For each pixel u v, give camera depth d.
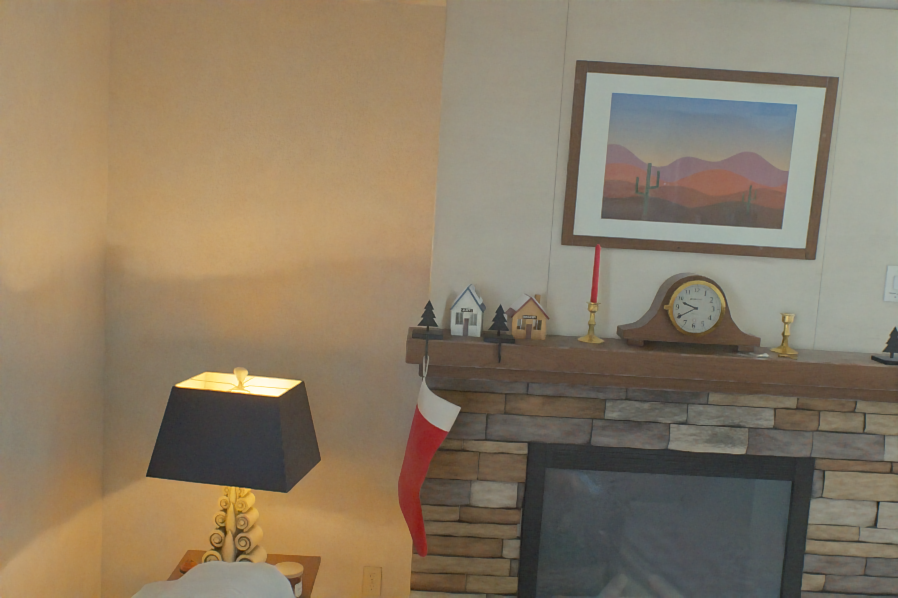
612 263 2.737
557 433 2.761
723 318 2.631
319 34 3.019
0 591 2.439
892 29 2.670
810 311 2.766
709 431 2.765
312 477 3.199
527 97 2.673
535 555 2.807
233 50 3.020
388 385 3.165
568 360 2.536
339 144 3.063
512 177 2.700
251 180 3.072
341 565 3.240
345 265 3.112
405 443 3.191
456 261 2.727
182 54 3.018
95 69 2.898
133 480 3.188
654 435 2.763
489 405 2.743
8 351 2.404
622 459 2.772
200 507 3.205
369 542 3.232
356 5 3.010
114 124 3.041
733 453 2.774
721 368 2.547
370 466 3.199
